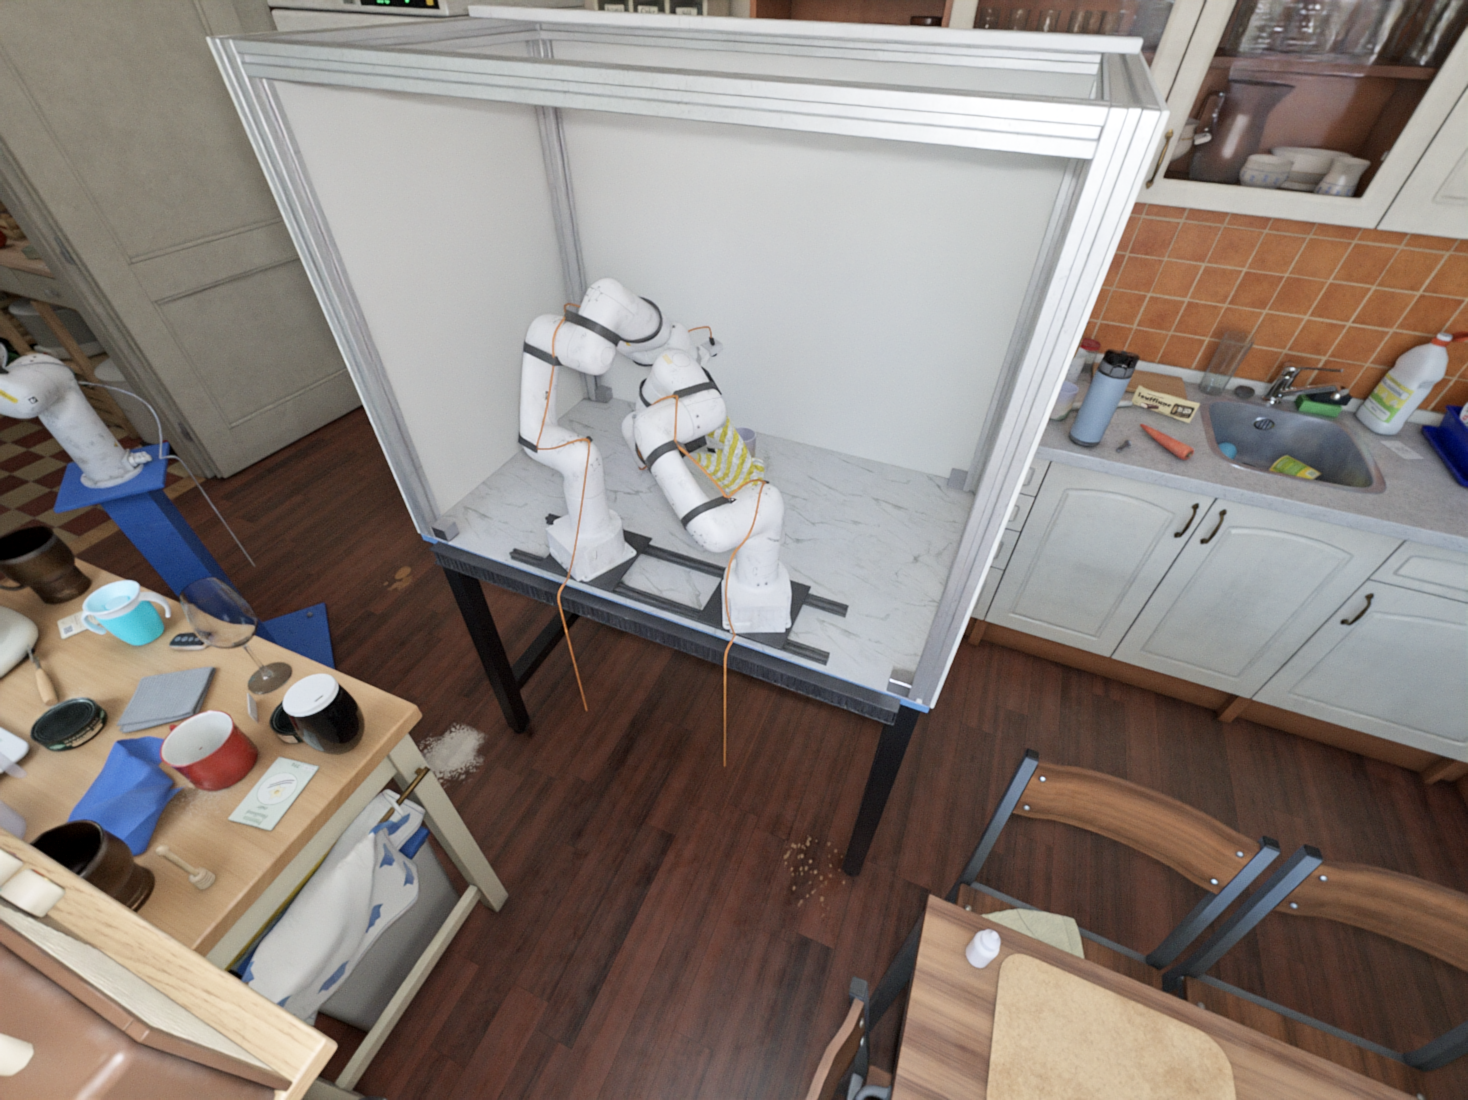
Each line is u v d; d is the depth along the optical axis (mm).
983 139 592
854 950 1582
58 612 1249
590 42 1324
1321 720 1978
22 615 1208
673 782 1897
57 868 451
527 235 1499
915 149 1219
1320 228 1659
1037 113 565
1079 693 2152
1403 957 1590
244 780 1002
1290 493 1565
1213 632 1871
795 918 1632
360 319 1121
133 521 1685
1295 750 2008
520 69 716
